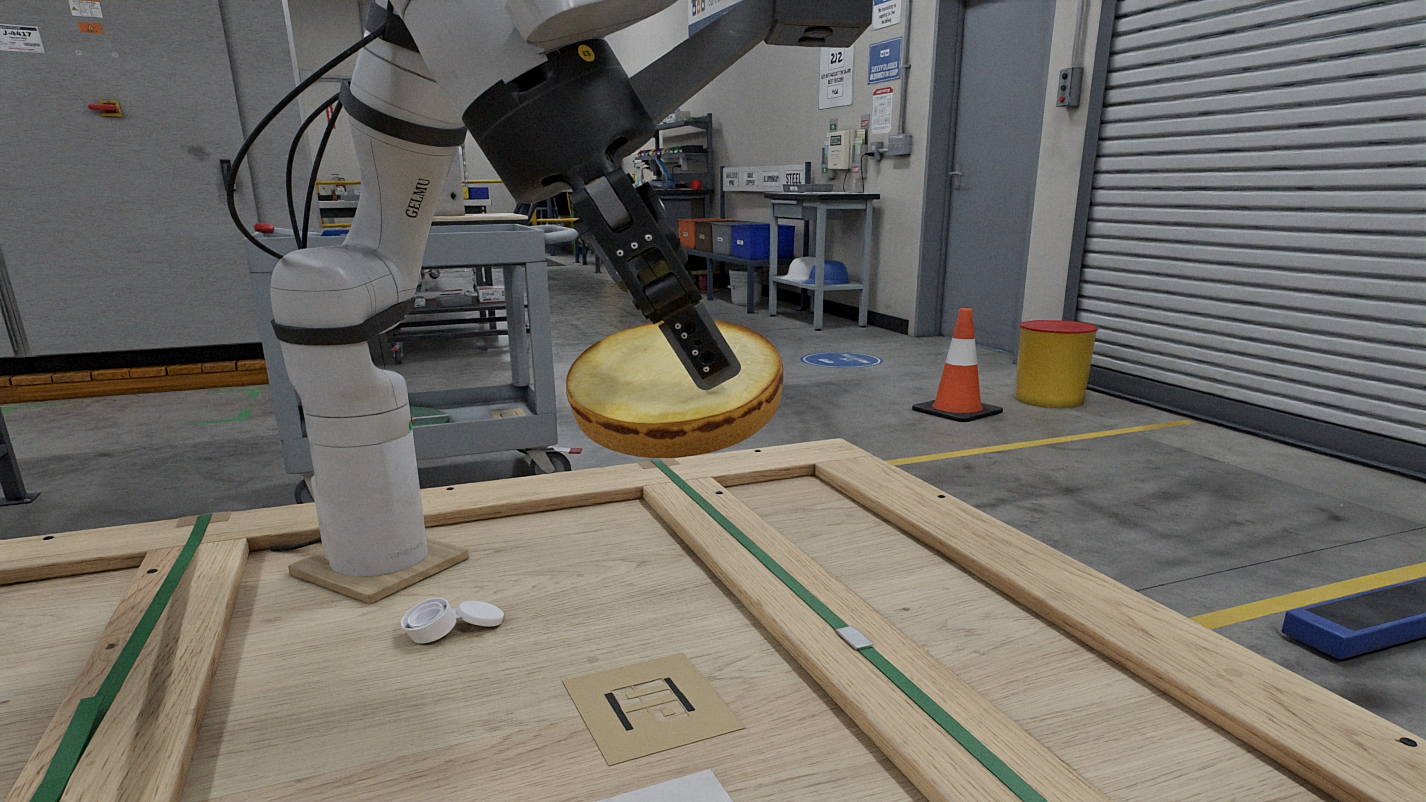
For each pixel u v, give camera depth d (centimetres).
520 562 88.0
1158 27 337.2
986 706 60.3
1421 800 51.2
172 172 372.3
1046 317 419.2
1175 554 217.4
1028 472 279.5
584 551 90.6
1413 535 228.3
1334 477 272.9
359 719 62.2
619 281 37.5
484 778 55.9
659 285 34.9
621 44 975.8
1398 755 55.1
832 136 563.2
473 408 288.6
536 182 37.3
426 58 37.1
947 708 60.2
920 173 496.7
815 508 102.2
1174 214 339.3
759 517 94.8
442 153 71.4
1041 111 404.6
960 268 499.9
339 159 1309.6
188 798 54.3
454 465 289.7
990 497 257.7
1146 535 229.2
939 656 70.1
